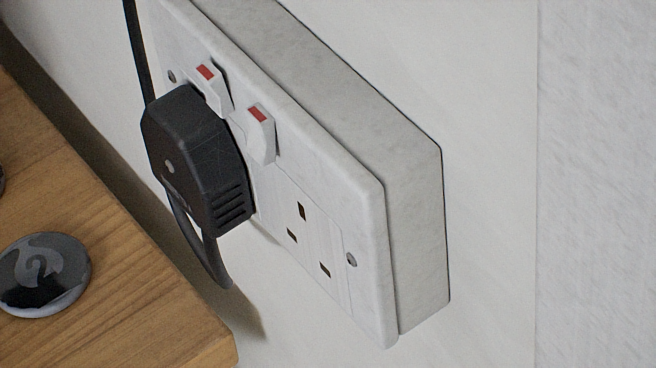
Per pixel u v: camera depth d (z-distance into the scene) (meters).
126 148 0.858
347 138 0.509
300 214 0.549
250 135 0.535
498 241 0.503
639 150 0.367
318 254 0.556
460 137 0.487
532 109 0.438
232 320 0.851
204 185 0.565
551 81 0.387
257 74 0.532
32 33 0.911
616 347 0.431
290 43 0.542
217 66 0.547
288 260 0.707
